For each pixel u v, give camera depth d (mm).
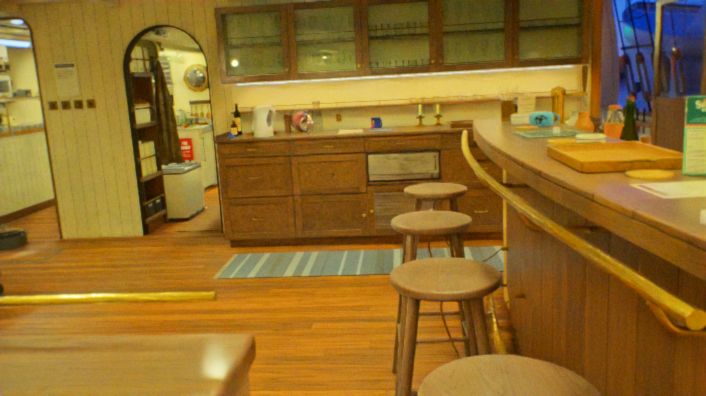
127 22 5329
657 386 1302
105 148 5565
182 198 6156
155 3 5278
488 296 3051
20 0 5177
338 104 5310
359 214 4905
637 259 1358
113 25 5344
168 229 5912
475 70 4910
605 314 1549
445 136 4724
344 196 4879
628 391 1441
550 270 2019
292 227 4963
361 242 5013
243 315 3584
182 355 439
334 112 5326
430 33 4863
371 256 4618
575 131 2434
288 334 3276
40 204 7272
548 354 2094
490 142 2100
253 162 4885
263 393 2664
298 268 4417
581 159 1639
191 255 4941
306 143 4821
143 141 5841
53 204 7540
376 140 4772
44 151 7359
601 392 1603
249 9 4940
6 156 6652
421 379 2713
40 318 3718
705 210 949
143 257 4960
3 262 5040
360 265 4408
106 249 5279
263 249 5003
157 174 5963
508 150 1982
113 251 5199
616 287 1475
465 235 4933
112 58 5401
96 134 5546
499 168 4745
